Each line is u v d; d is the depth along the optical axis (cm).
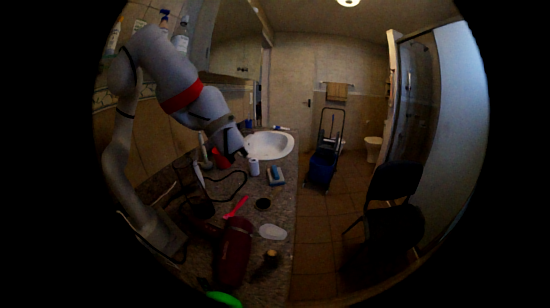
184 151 45.2
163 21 17.1
